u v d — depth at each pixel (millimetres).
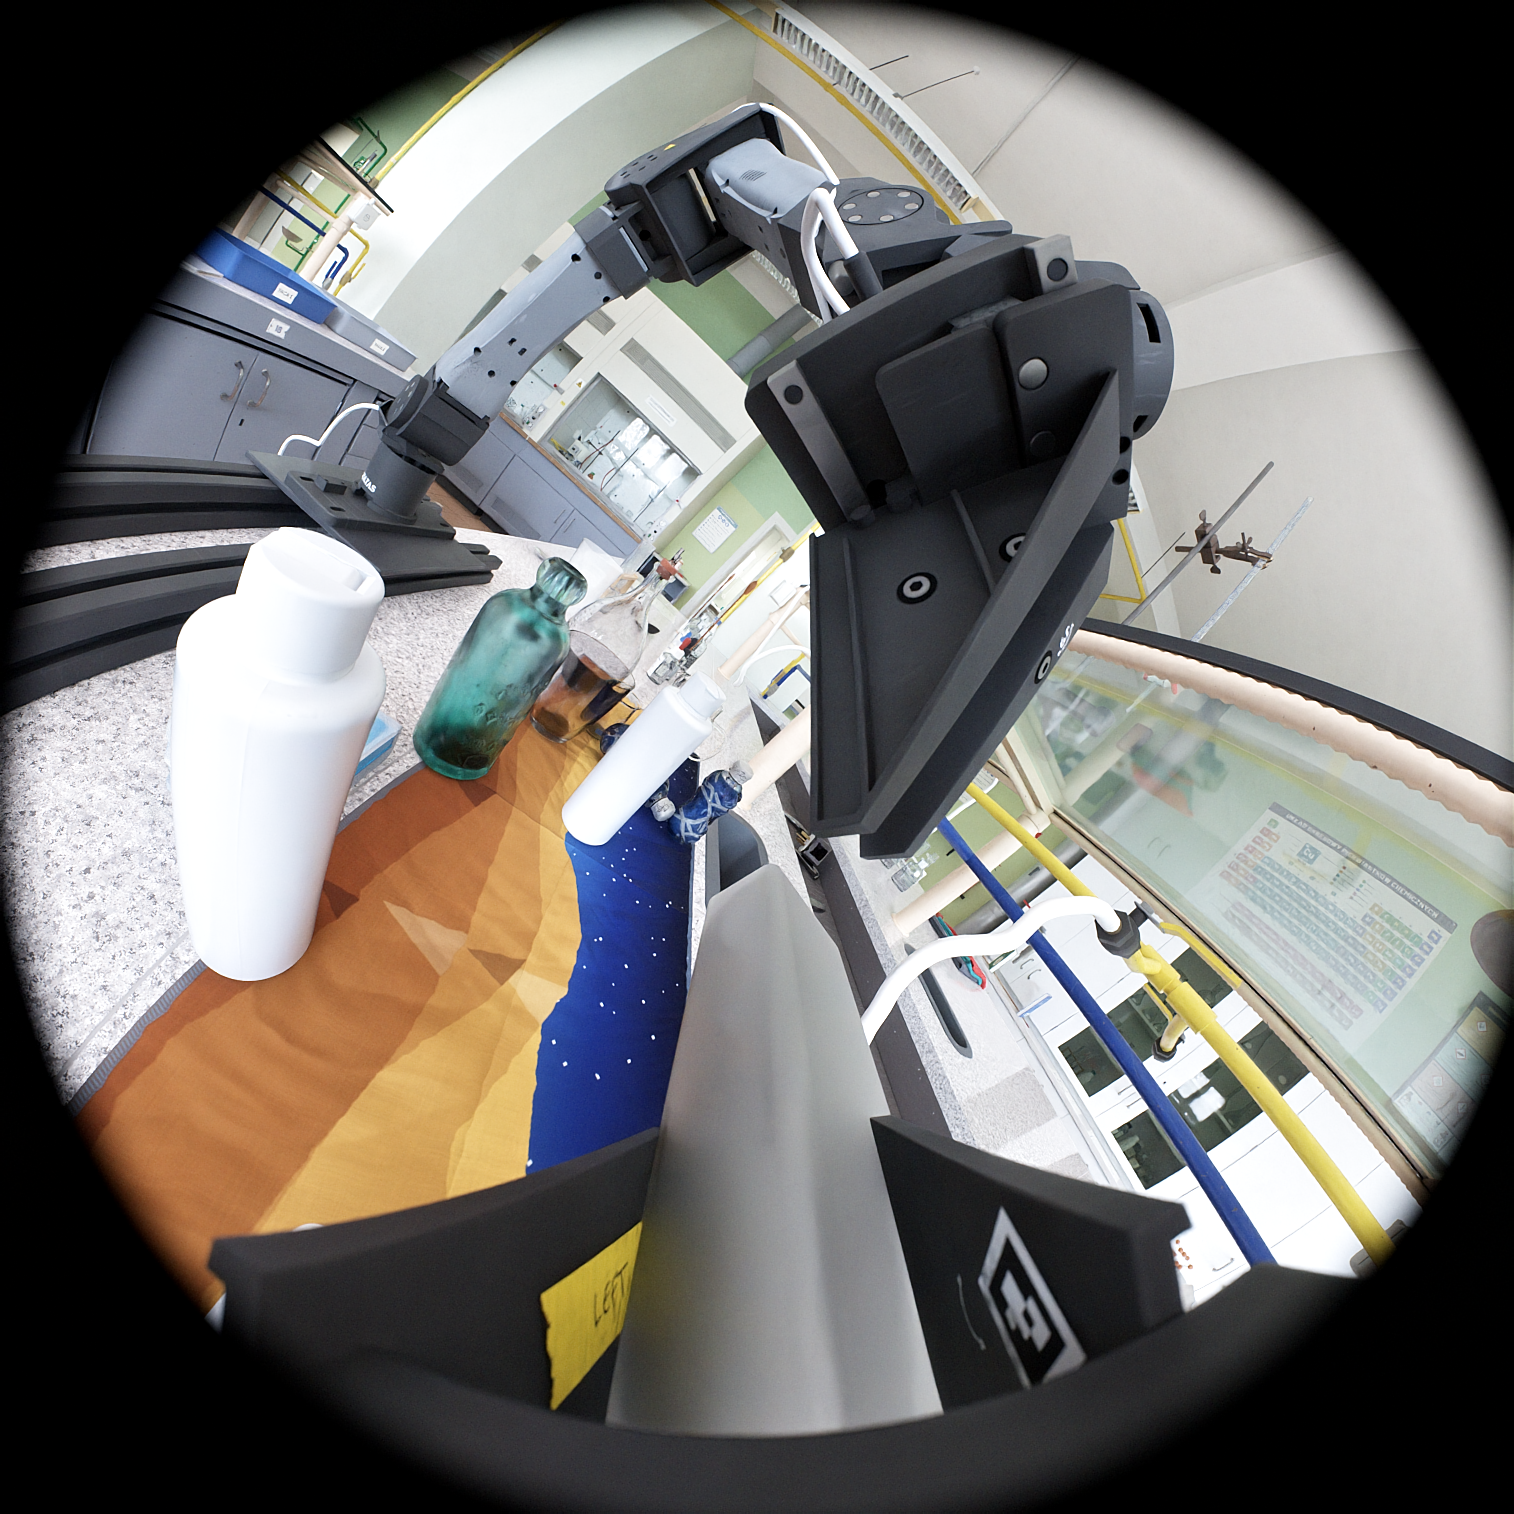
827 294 86
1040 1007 2191
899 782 59
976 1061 644
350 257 674
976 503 69
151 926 60
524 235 1064
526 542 715
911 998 634
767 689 1937
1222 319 658
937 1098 491
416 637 288
